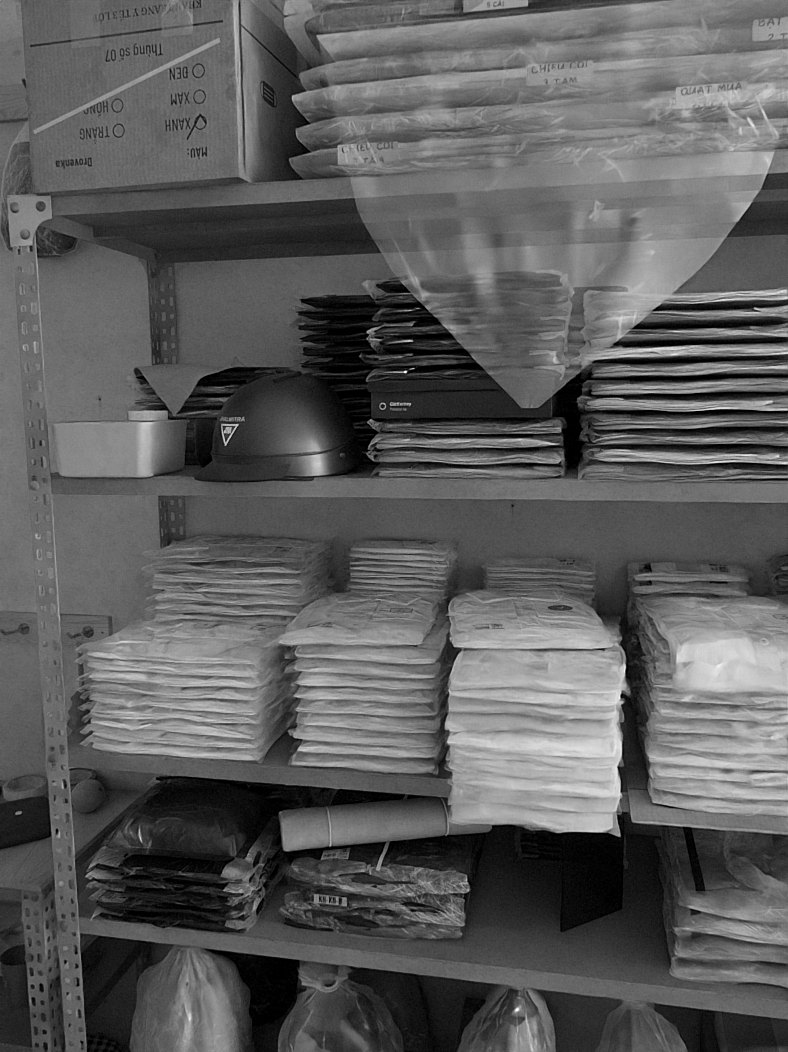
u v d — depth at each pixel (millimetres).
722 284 1660
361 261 1791
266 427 1331
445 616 1609
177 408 1617
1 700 2103
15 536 2037
